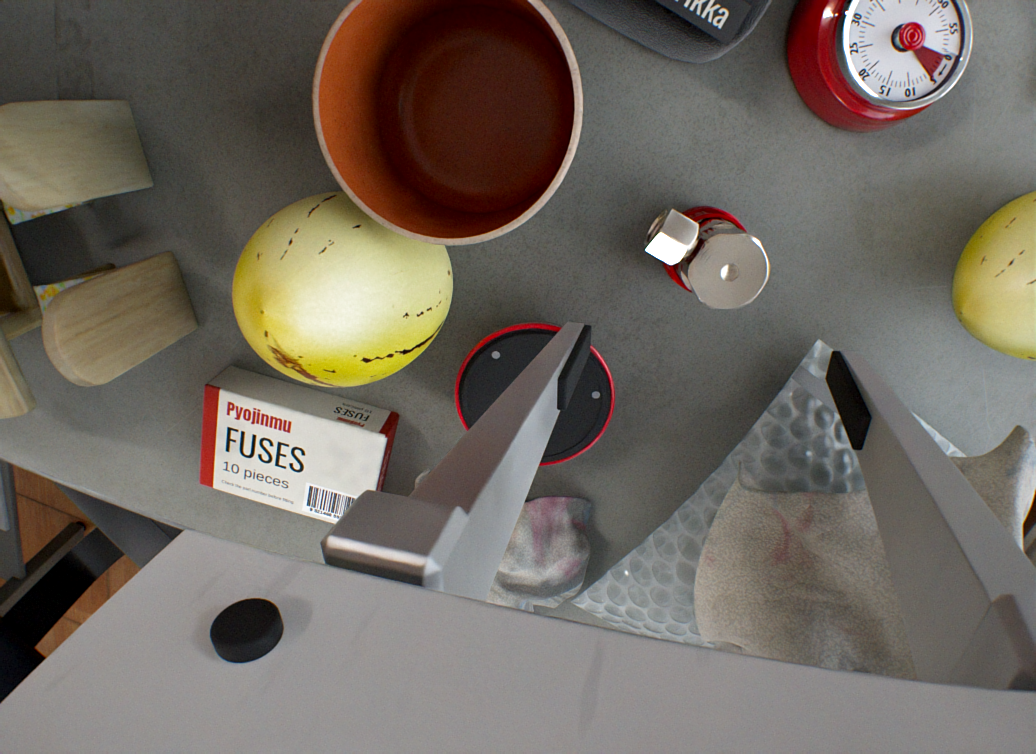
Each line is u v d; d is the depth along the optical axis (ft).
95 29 0.765
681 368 0.921
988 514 0.248
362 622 0.167
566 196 0.829
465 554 0.238
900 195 0.799
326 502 0.957
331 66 0.561
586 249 0.857
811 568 0.704
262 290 0.555
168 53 0.777
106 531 2.459
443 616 0.170
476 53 0.760
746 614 0.728
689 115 0.779
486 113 0.788
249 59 0.777
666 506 1.023
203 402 0.902
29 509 4.331
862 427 0.364
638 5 0.636
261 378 0.948
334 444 0.913
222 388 0.890
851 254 0.837
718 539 0.783
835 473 0.847
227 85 0.792
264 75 0.785
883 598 0.632
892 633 0.631
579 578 1.004
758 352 0.904
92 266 0.908
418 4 0.626
